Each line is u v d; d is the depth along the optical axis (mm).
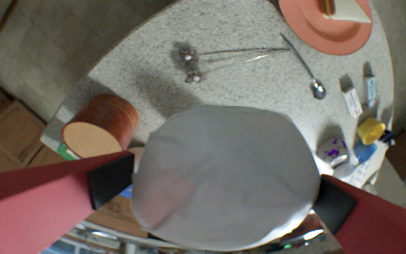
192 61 251
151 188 53
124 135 257
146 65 257
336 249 1394
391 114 326
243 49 242
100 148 252
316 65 254
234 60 255
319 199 61
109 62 248
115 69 257
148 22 208
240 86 286
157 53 244
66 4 695
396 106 1337
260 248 1776
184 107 313
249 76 274
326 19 189
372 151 390
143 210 53
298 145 56
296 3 173
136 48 236
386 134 349
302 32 204
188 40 232
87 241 1305
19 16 606
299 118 334
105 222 1241
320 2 163
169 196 50
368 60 231
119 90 284
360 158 414
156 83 279
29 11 616
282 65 258
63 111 307
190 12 201
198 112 63
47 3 630
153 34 222
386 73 244
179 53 246
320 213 56
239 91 293
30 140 1084
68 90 1203
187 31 222
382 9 599
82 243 1224
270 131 56
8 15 535
